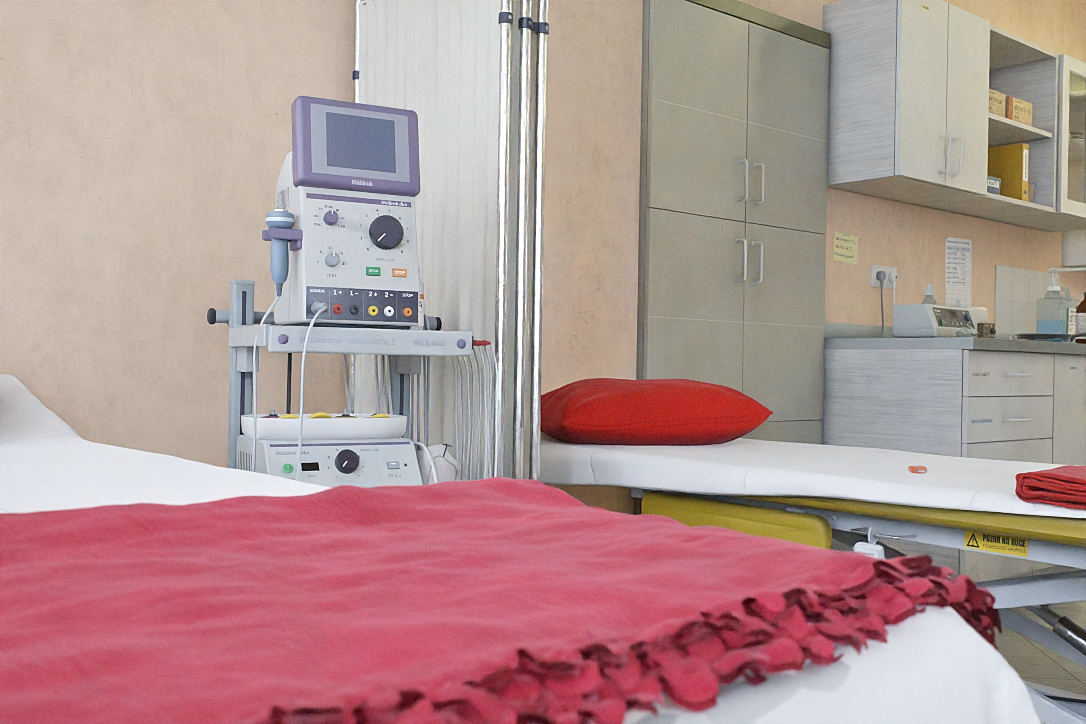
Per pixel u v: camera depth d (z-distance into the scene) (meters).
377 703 0.347
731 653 0.465
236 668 0.396
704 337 3.434
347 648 0.430
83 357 2.253
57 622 0.463
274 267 1.808
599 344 3.202
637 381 2.743
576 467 2.480
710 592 0.534
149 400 2.343
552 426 2.635
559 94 3.088
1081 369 3.973
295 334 1.766
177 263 2.379
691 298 3.393
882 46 3.697
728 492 2.107
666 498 2.314
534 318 2.186
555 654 0.411
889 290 4.190
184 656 0.409
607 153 3.213
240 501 0.736
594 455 2.437
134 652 0.405
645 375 3.275
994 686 0.568
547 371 3.073
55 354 2.217
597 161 3.187
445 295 2.274
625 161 3.261
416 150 1.926
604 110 3.203
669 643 0.457
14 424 1.751
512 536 0.711
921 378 3.570
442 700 0.360
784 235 3.691
